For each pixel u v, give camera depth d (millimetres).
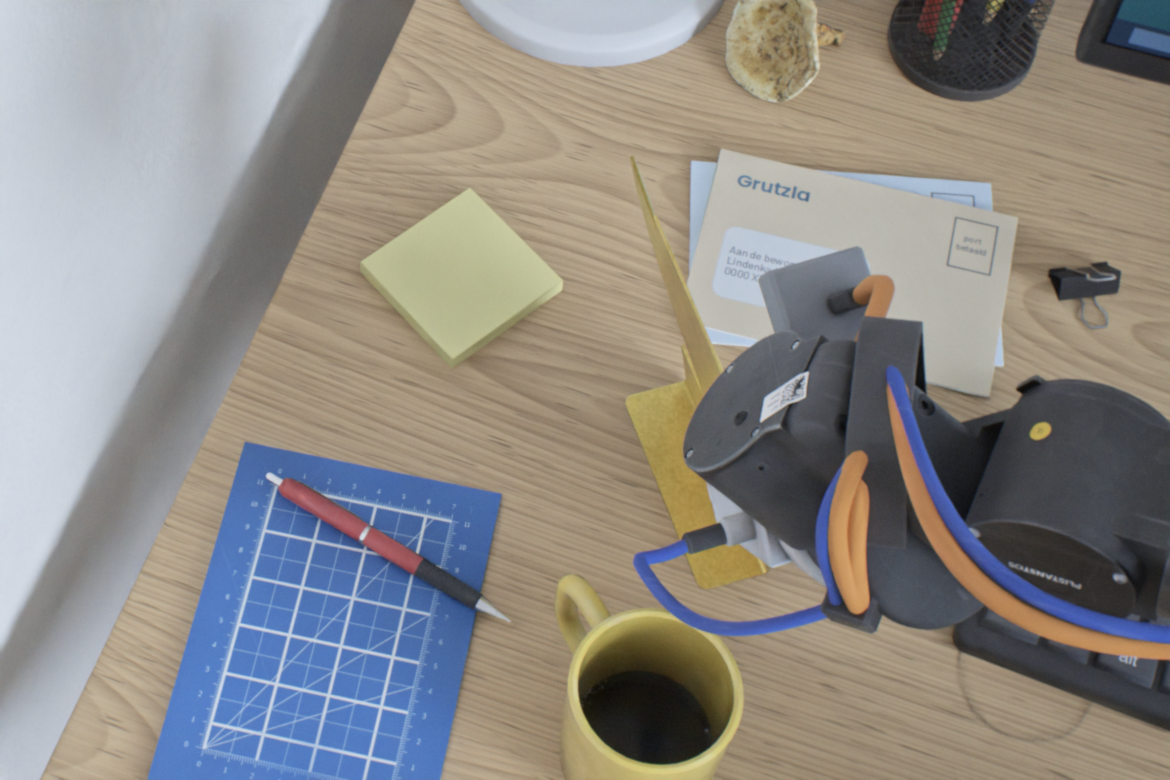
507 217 1187
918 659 1051
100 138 978
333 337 1148
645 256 1174
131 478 1203
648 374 1135
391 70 1241
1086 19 1095
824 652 1053
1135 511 658
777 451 712
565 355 1141
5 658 1087
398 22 1480
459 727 1034
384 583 1070
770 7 1215
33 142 901
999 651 1039
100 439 1124
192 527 1090
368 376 1135
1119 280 1152
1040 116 1221
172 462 1276
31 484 1039
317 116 1347
